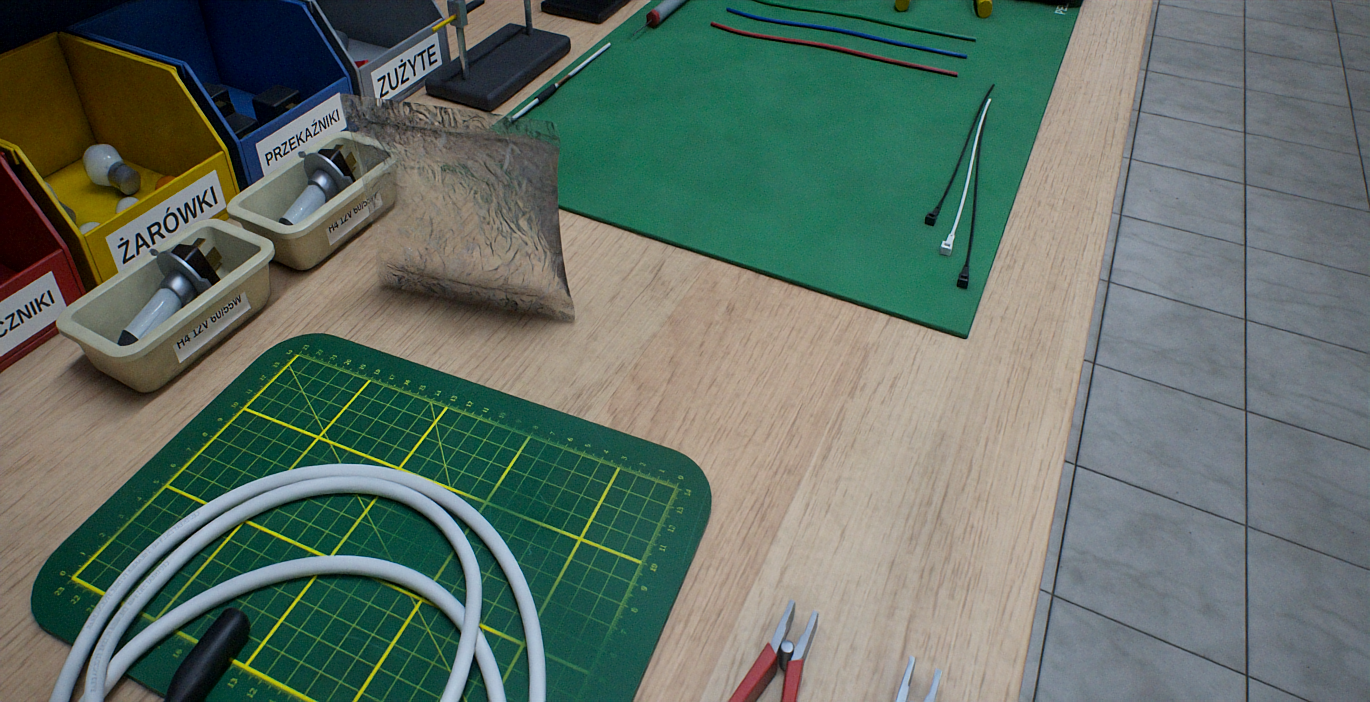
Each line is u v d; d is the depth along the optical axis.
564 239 0.559
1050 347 0.474
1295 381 1.877
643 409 0.447
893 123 0.655
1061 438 0.426
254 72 0.701
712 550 0.383
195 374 0.473
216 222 0.521
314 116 0.630
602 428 0.433
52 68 0.610
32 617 0.365
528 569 0.373
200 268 0.490
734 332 0.489
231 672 0.341
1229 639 1.441
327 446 0.428
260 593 0.367
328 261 0.547
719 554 0.381
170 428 0.443
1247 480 1.684
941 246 0.531
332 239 0.543
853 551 0.381
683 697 0.334
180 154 0.599
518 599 0.356
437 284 0.527
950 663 0.342
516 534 0.387
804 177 0.602
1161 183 2.464
